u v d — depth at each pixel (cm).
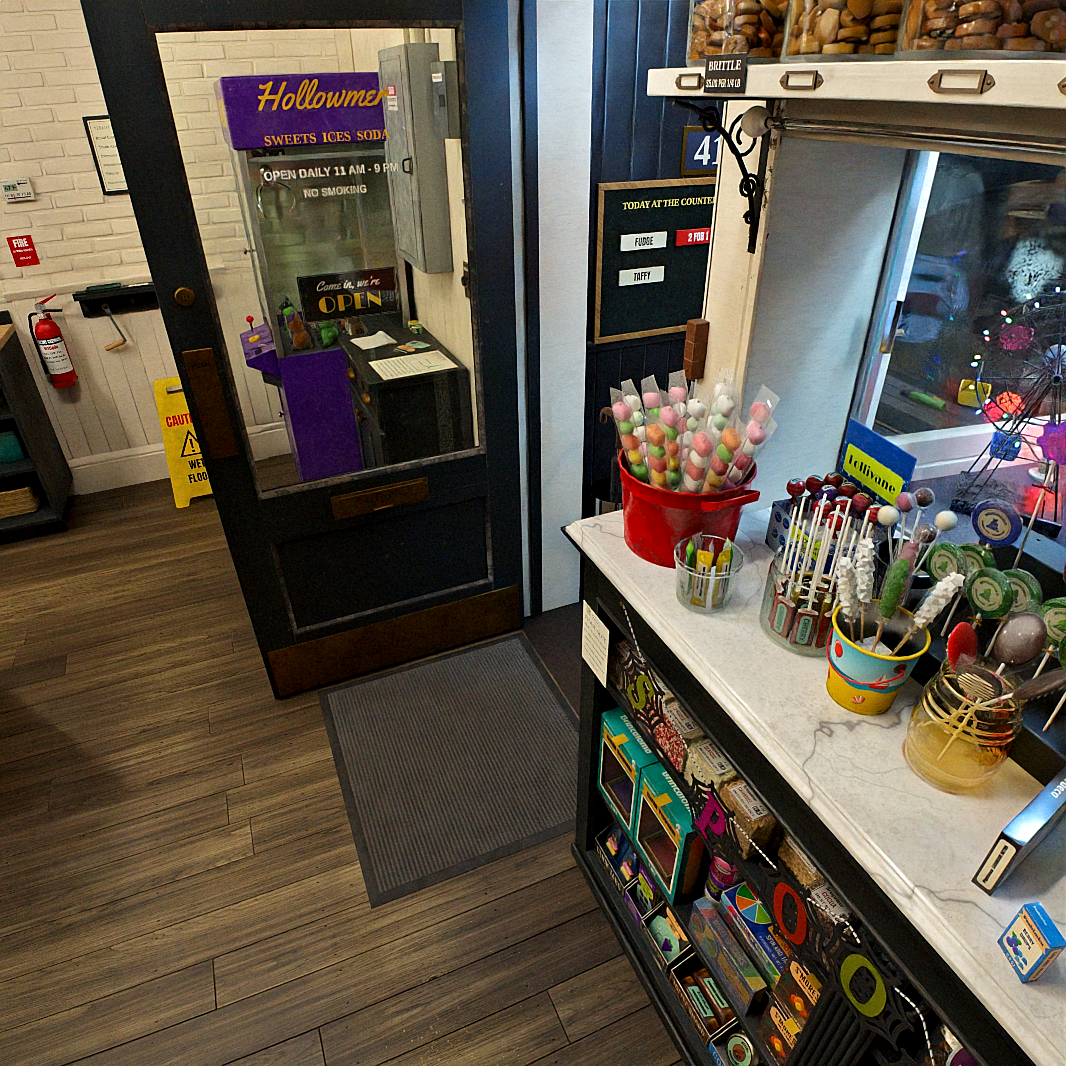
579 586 276.9
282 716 231.8
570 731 224.3
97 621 274.3
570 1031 151.6
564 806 200.7
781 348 116.2
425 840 192.0
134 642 263.6
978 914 67.0
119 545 320.9
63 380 323.4
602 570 121.2
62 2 265.2
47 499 335.0
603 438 259.4
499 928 171.7
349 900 178.1
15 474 335.1
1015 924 62.0
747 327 112.2
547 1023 153.1
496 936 170.0
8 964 162.6
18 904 175.7
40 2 262.4
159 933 170.2
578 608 277.1
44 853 188.5
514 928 171.6
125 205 309.6
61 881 181.5
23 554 315.6
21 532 323.5
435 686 242.0
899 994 76.9
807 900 97.1
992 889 67.8
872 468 110.7
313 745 221.3
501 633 265.8
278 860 187.6
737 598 110.4
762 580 114.3
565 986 159.8
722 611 107.8
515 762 214.3
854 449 114.2
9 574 302.3
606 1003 156.4
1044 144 60.5
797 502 120.5
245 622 273.1
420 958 165.6
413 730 225.5
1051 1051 56.9
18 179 286.4
